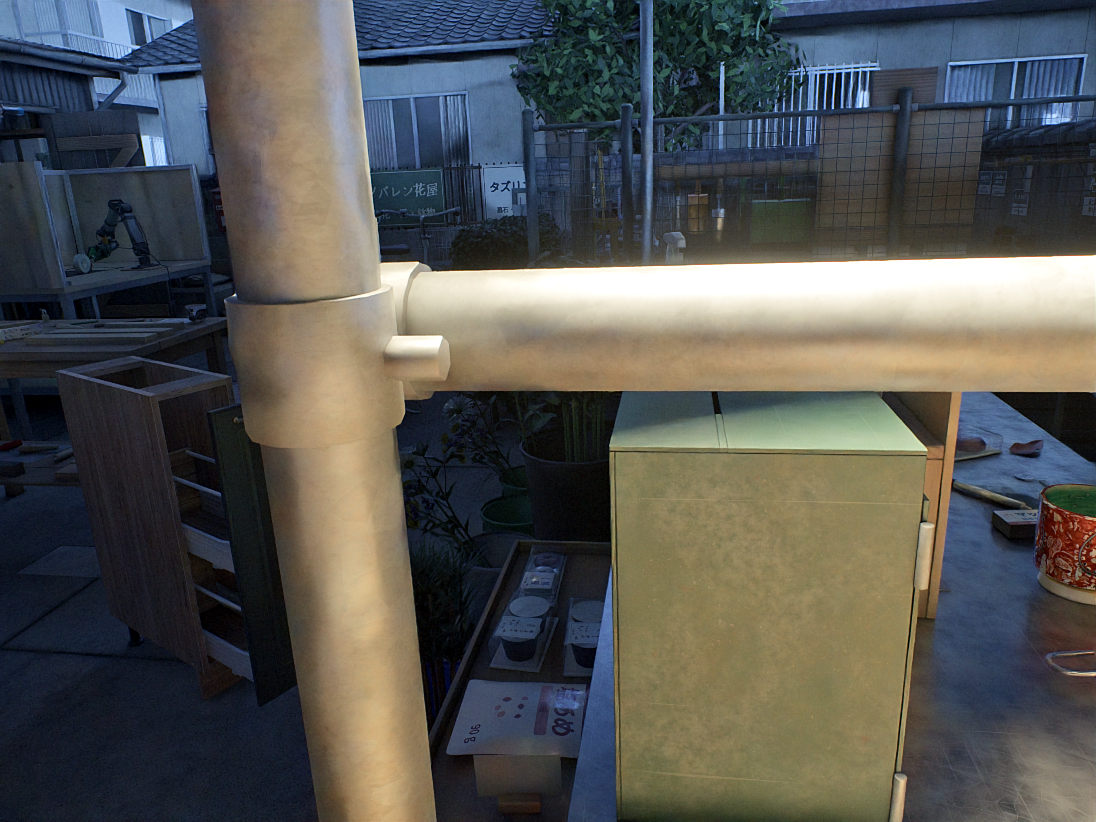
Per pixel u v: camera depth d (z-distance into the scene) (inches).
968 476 39.32
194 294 269.18
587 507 58.49
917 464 15.52
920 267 10.86
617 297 11.25
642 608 17.42
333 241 9.78
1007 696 23.17
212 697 78.79
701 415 18.19
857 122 124.73
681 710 18.03
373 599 11.21
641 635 17.62
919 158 124.83
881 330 10.61
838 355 10.81
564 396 58.30
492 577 73.91
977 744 21.33
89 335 105.64
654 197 252.59
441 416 169.64
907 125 122.07
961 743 21.39
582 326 11.26
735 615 17.11
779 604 16.87
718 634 17.31
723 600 17.05
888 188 126.82
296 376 9.91
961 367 10.66
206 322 117.91
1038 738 21.45
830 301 10.74
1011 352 10.44
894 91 122.64
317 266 9.75
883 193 127.15
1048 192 171.66
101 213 218.06
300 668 11.66
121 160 251.50
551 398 65.21
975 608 27.77
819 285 10.86
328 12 9.24
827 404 18.61
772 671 17.37
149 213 216.59
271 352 9.87
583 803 19.91
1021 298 10.35
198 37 9.28
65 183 215.67
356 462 10.60
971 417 48.25
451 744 35.68
